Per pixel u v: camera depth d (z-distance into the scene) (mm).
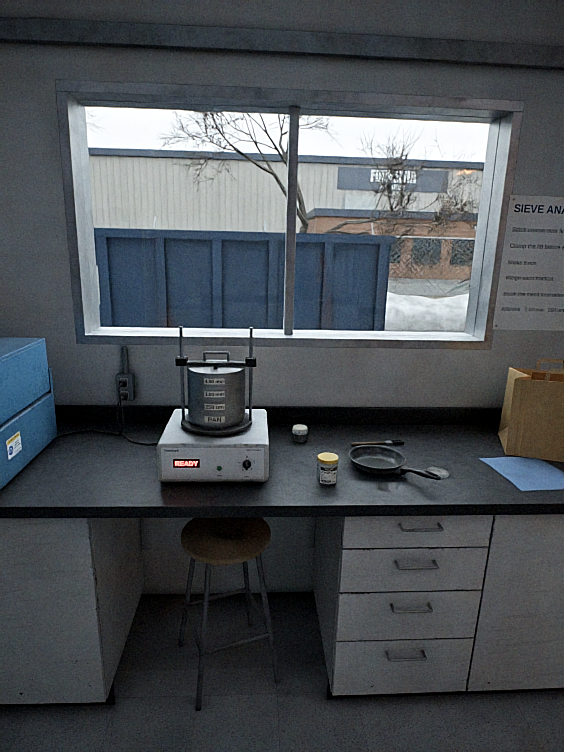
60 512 1434
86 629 1593
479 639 1694
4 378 1495
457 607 1652
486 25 1798
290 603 2319
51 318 1988
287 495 1531
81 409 2078
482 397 2184
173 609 2260
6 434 1510
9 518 1474
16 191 1856
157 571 2324
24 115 1791
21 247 1910
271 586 2381
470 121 2047
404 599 1631
